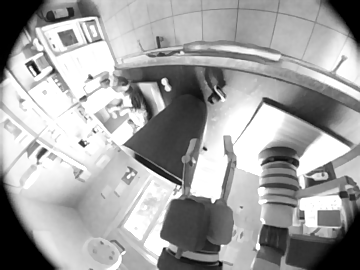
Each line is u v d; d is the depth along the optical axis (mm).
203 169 1532
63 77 714
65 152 1227
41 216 558
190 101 349
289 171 263
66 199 1208
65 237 634
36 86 590
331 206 348
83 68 903
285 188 232
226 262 851
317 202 432
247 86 263
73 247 597
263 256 133
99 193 1692
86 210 1390
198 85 340
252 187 1637
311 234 409
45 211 683
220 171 1478
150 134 238
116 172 2070
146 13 689
